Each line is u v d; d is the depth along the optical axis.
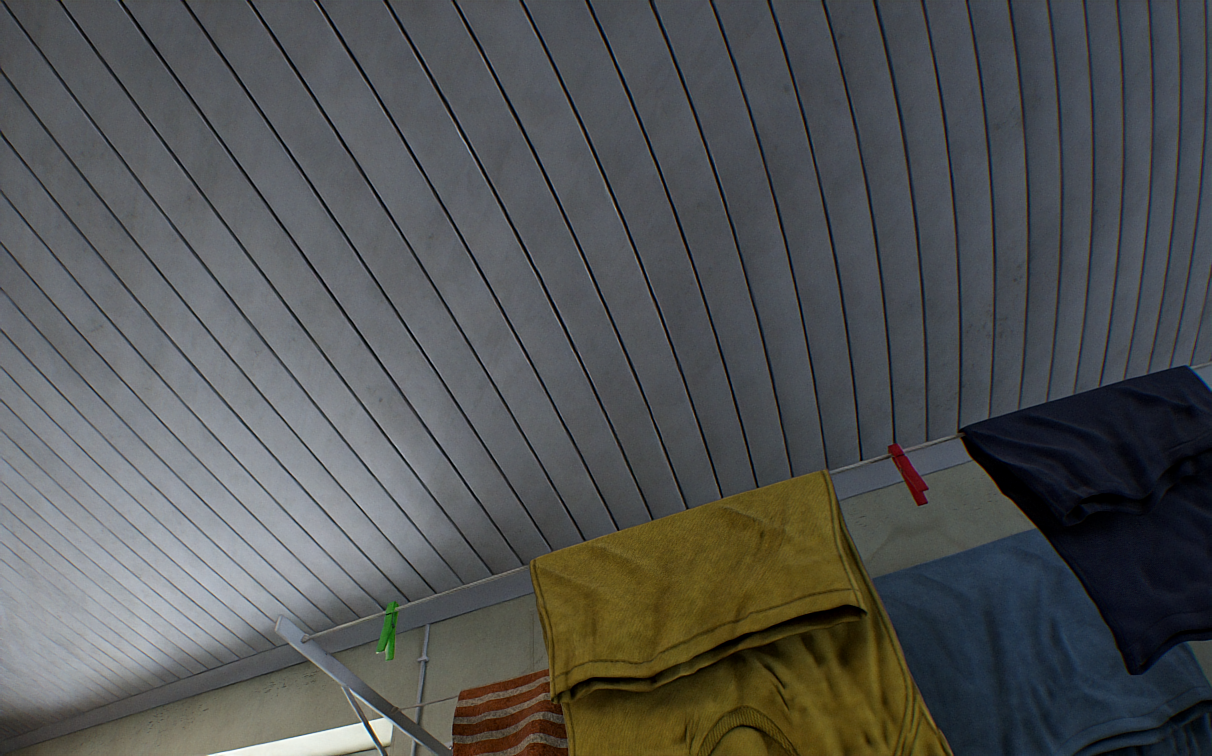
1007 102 0.459
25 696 1.543
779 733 0.428
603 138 0.565
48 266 0.616
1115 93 0.401
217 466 0.915
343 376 0.803
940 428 0.853
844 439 0.883
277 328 0.738
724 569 0.501
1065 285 0.630
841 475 0.930
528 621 1.077
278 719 1.217
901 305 0.699
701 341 0.766
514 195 0.619
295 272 0.679
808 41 0.457
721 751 0.439
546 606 0.558
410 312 0.734
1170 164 0.442
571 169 0.595
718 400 0.839
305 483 0.952
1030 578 0.541
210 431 0.865
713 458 0.921
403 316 0.738
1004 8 0.370
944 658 0.546
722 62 0.488
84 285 0.649
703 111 0.534
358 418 0.859
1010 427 0.450
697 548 0.530
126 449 0.874
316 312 0.725
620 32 0.471
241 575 1.121
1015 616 0.529
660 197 0.618
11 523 0.983
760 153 0.568
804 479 0.524
